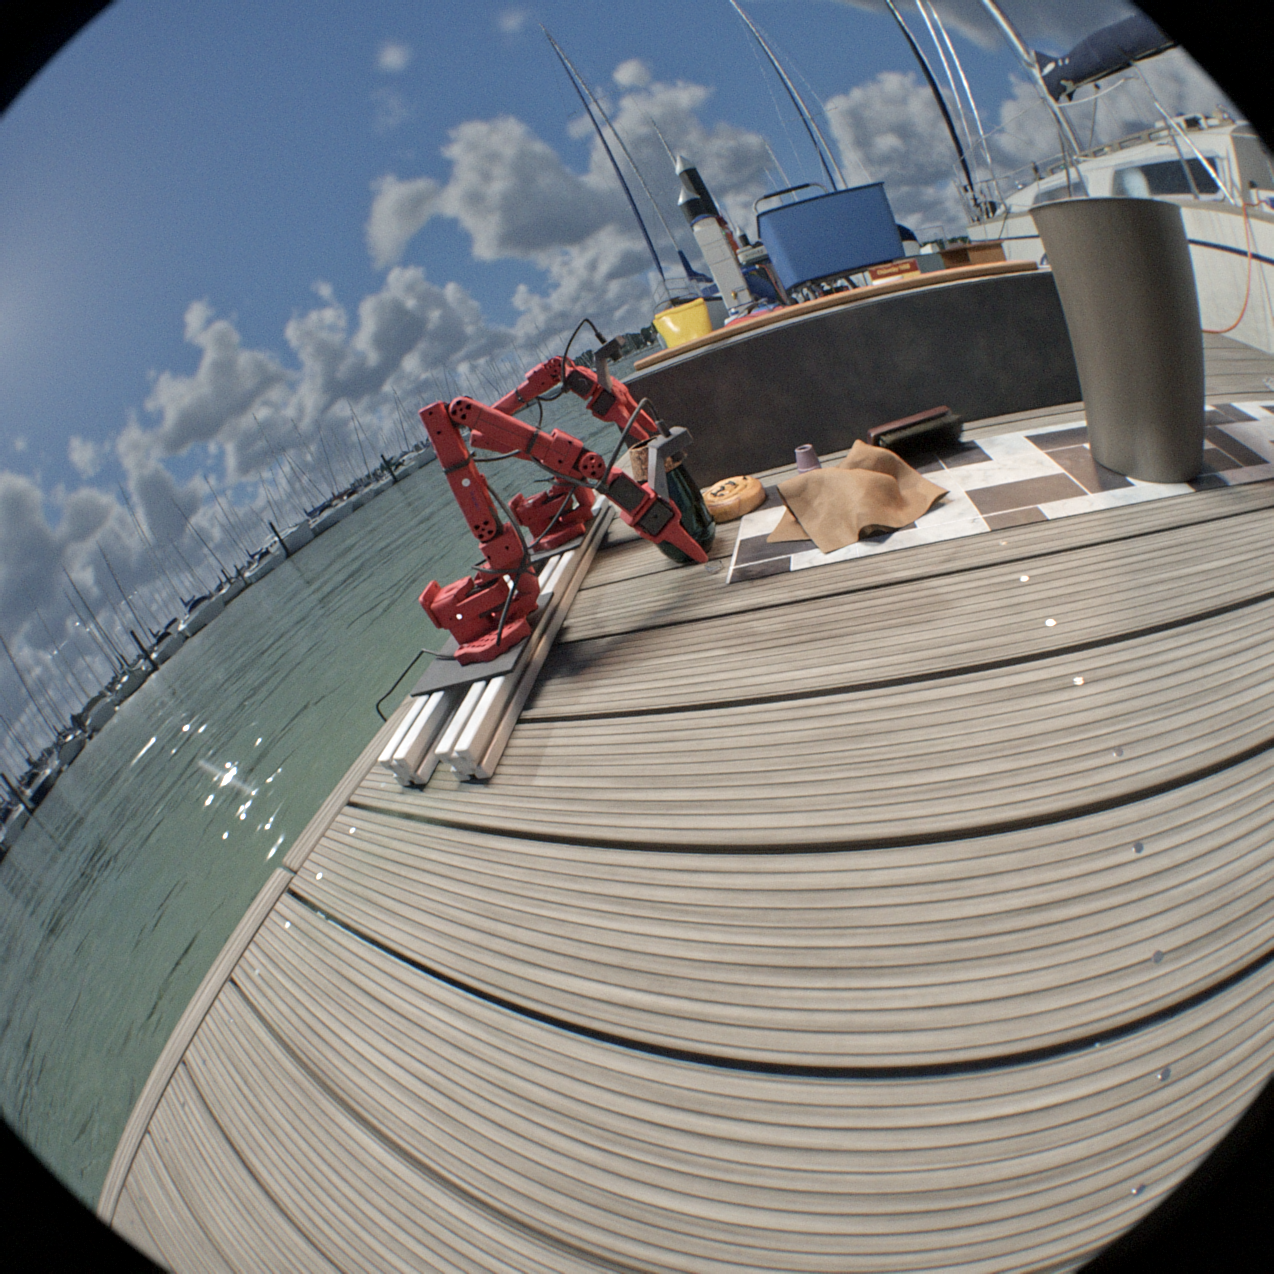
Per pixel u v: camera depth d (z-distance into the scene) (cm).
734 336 78.9
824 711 32.1
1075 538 31.6
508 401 63.6
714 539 63.2
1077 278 24.9
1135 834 13.5
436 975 28.8
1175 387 21.8
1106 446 33.9
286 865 41.5
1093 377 31.0
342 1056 20.4
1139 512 28.7
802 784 28.0
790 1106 12.9
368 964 27.4
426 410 41.2
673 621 50.8
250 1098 16.6
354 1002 24.5
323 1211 8.9
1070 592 27.9
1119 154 66.3
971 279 51.1
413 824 40.0
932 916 17.6
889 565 42.1
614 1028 19.4
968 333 53.1
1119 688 19.9
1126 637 22.3
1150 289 17.9
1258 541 16.1
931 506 46.0
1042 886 15.3
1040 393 53.1
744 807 28.6
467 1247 8.3
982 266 50.5
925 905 18.2
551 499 72.9
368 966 27.2
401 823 40.7
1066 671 23.5
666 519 49.8
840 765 27.8
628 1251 7.9
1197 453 24.2
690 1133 13.2
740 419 73.3
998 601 31.5
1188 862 10.0
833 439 70.4
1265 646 12.1
